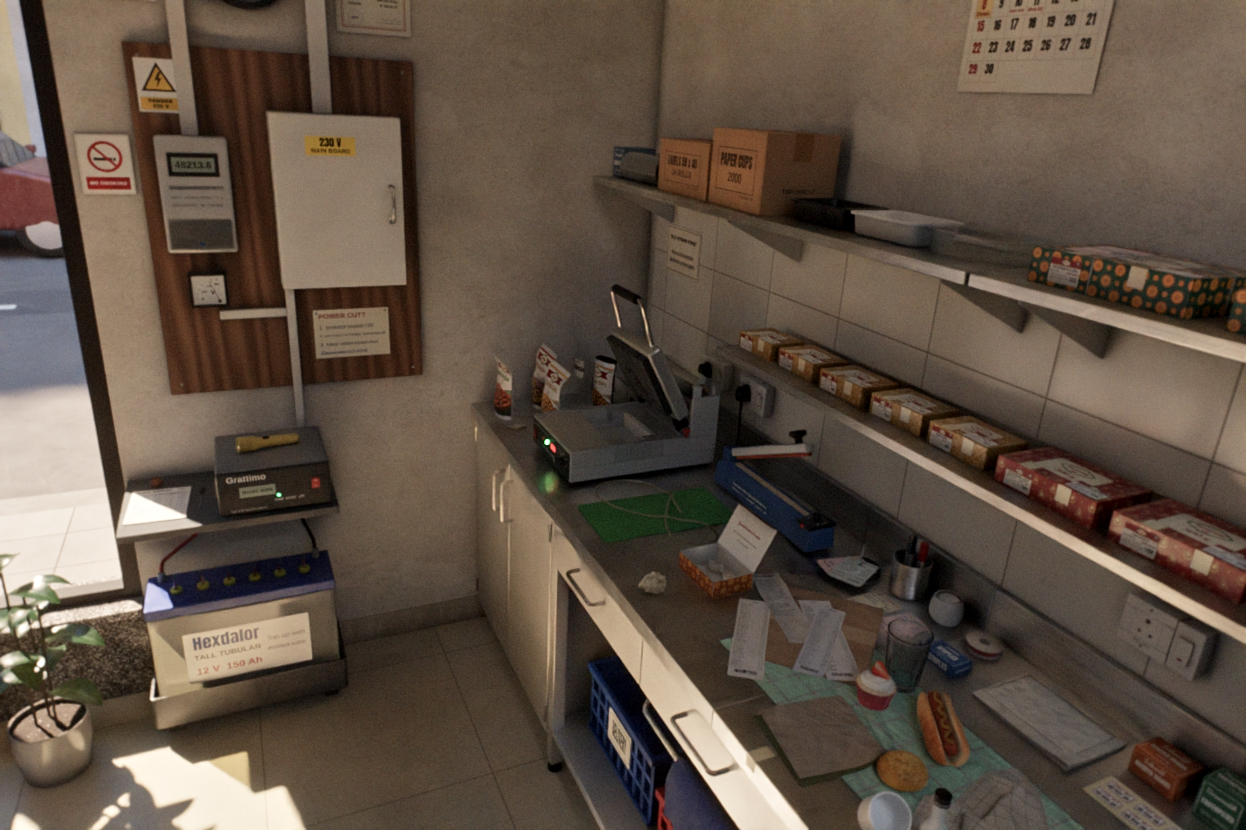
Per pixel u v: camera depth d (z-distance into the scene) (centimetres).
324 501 237.3
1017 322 154.6
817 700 145.8
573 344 292.4
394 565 291.8
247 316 241.4
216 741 248.1
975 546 171.2
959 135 165.2
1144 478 137.2
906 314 182.4
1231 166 121.2
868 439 197.7
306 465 231.8
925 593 178.5
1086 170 141.6
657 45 269.3
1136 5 131.3
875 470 196.6
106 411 237.8
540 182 268.1
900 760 129.0
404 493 284.3
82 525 361.6
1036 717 144.2
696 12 249.3
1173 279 108.8
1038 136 149.3
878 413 170.3
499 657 292.2
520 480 240.8
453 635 302.6
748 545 181.3
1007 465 140.7
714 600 174.4
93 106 212.7
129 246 226.3
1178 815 126.3
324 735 252.7
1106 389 141.7
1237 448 123.8
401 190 238.6
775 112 218.9
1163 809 127.2
